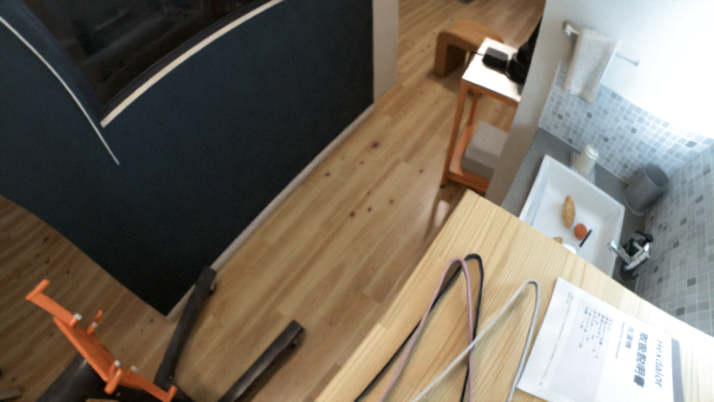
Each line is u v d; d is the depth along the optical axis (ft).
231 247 6.062
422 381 1.085
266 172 5.950
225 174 5.100
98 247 3.490
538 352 1.087
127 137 3.295
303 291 5.741
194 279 5.553
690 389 0.947
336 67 6.080
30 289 5.632
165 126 3.728
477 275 1.293
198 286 5.281
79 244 3.199
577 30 2.632
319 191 6.850
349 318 5.467
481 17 11.070
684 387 0.951
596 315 1.131
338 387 1.085
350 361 1.137
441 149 7.362
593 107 3.076
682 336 1.048
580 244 3.151
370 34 6.381
